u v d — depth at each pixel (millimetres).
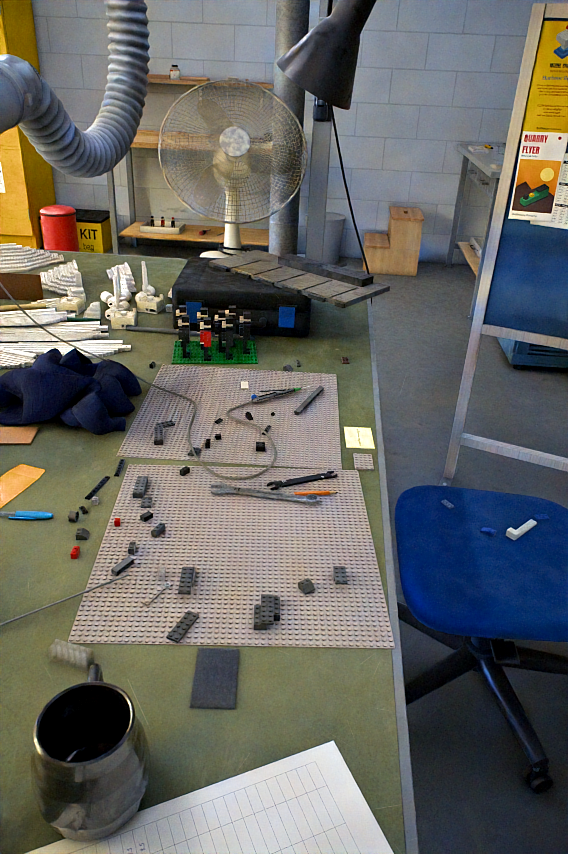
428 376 3402
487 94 4726
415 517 1583
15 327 1595
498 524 1569
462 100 4758
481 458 2715
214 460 1131
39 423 1221
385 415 3011
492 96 4729
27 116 1232
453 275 5029
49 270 1980
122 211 5361
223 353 1527
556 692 1715
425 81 4723
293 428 1238
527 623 1312
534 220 2056
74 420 1182
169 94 4917
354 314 1806
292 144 1922
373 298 4475
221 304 1605
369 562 915
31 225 4978
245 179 2035
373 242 4967
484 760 1541
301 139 1939
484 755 1552
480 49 4600
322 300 1543
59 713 606
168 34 4733
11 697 708
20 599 833
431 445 2792
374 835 597
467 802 1452
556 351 3616
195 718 694
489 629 1315
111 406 1232
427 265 5248
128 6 1529
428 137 4893
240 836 591
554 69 1866
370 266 4972
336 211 5205
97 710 635
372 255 4932
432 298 4523
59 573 877
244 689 728
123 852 576
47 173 5176
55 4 4710
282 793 627
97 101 4986
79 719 633
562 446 2826
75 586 857
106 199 5327
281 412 1292
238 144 1887
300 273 1697
